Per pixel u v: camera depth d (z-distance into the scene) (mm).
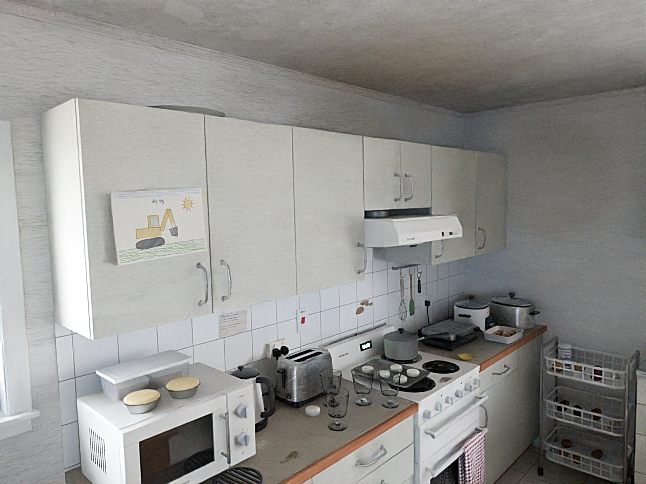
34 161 1502
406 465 2062
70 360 1595
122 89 1696
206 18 1598
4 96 1437
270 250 1796
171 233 1472
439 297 3386
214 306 1623
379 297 2859
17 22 1455
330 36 1802
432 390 2189
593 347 3070
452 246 2831
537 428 3265
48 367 1553
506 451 2877
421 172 2551
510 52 2058
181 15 1567
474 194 3017
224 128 1626
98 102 1320
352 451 1744
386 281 2906
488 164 3150
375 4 1518
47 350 1549
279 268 1833
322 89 2445
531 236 3291
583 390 3097
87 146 1303
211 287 1616
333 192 2043
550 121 3150
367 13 1590
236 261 1683
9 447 1480
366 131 2721
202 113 1615
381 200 2298
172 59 1832
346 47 1936
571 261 3124
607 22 1729
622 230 2909
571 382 3180
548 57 2147
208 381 1665
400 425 2016
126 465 1315
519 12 1614
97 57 1630
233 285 1677
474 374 2468
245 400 1610
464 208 2925
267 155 1769
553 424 3282
